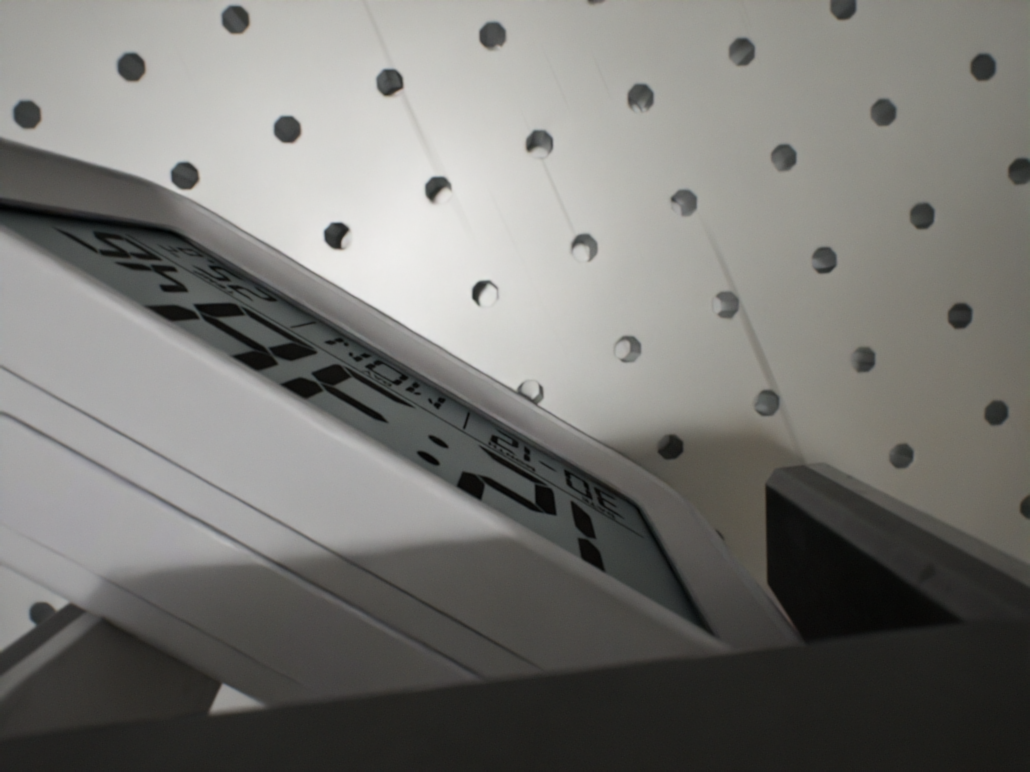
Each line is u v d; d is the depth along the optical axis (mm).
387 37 145
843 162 151
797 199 151
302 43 144
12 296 63
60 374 65
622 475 147
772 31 148
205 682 90
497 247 150
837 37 148
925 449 158
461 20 145
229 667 71
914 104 150
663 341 153
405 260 149
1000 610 53
